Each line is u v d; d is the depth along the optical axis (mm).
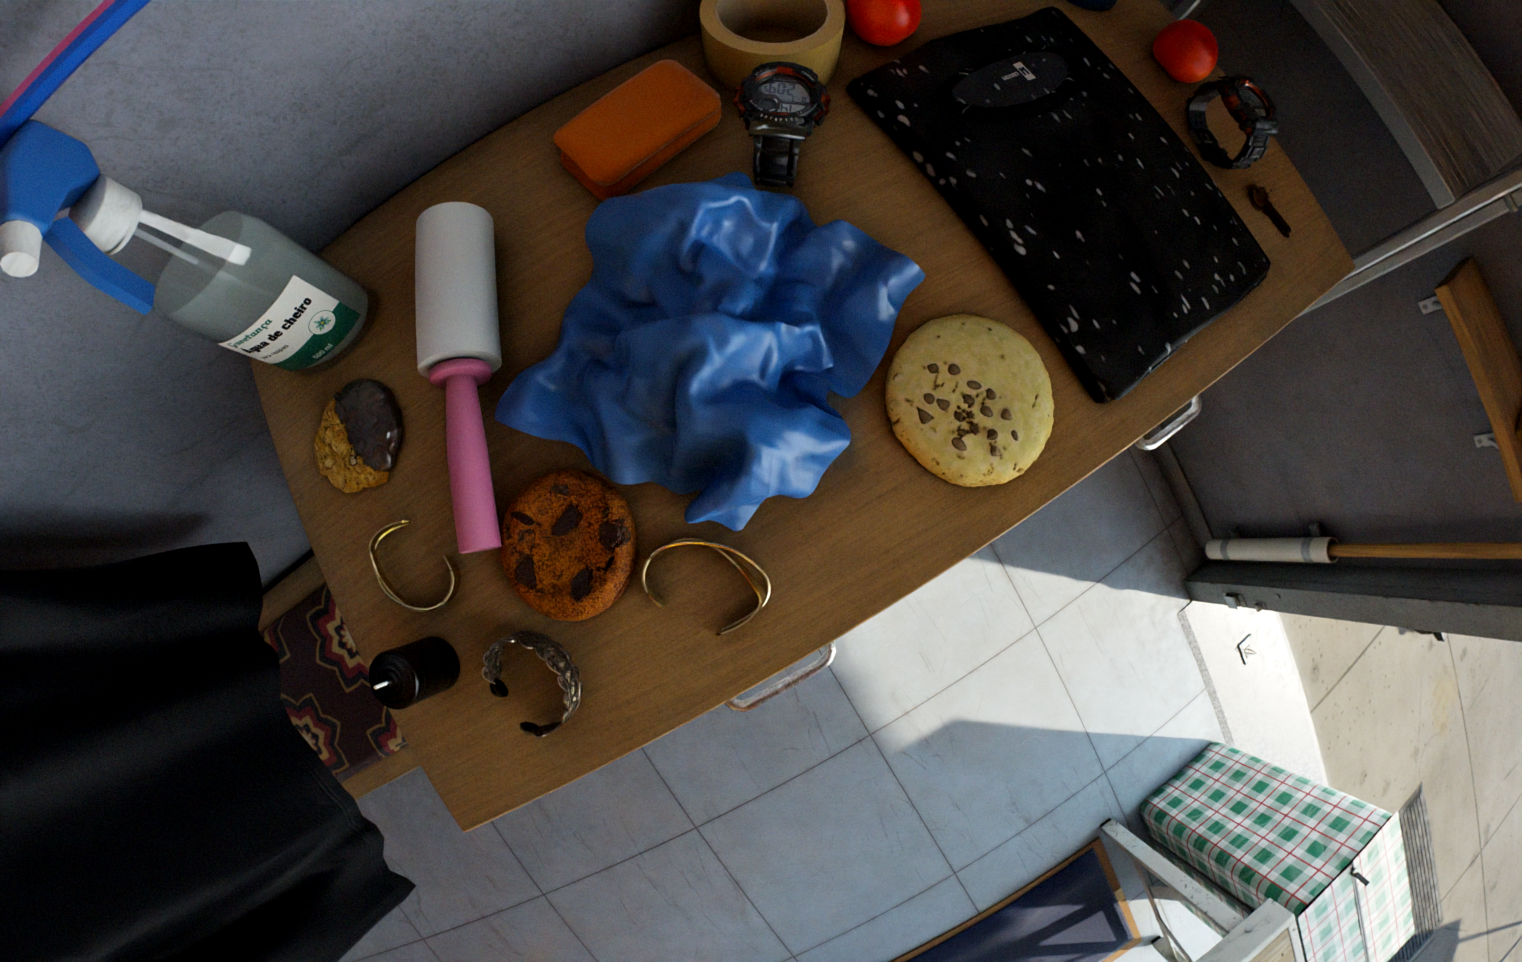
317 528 318
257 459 497
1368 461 637
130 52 136
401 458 321
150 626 346
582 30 295
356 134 270
